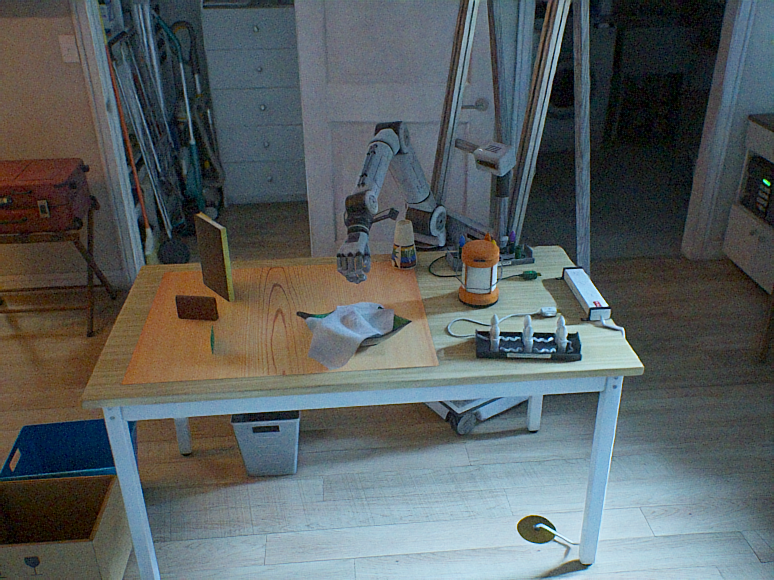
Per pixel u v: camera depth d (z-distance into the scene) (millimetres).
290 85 4639
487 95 3481
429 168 3664
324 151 3661
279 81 4623
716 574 2298
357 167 3688
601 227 4597
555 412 3001
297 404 1972
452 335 2098
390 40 3403
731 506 2544
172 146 4298
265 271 2462
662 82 6299
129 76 3706
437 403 2889
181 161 4334
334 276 2423
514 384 2000
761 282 3760
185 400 1884
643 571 2310
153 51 4209
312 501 2588
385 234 3846
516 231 2653
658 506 2546
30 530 2380
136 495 2053
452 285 2360
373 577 2302
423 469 2720
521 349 2013
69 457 2620
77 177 3424
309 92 3534
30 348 3482
